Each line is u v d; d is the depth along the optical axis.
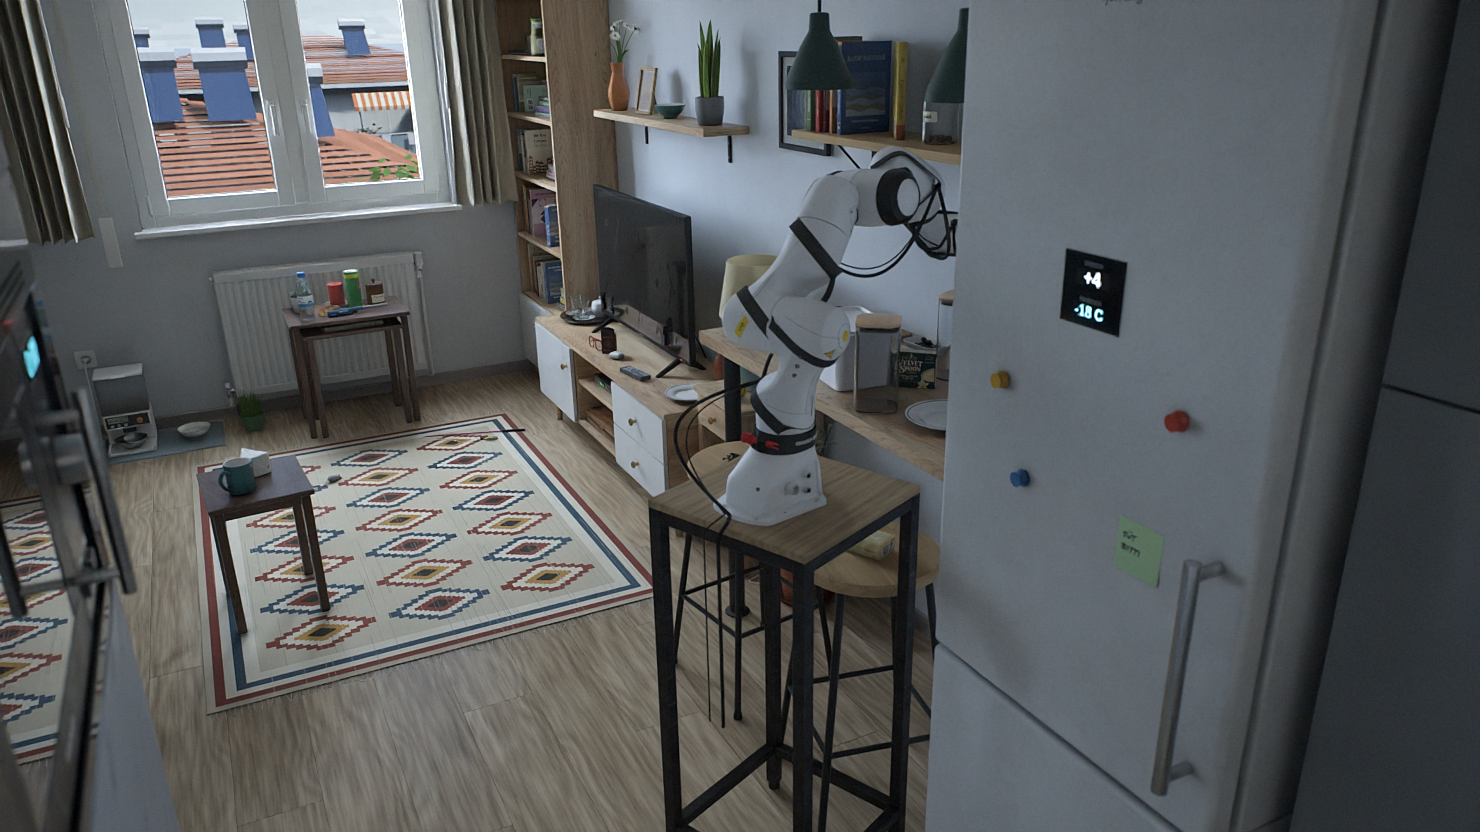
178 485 4.403
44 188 4.431
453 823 2.501
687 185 4.230
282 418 5.143
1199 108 1.220
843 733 2.791
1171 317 1.309
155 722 2.889
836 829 2.460
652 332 4.225
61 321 4.732
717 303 4.173
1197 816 1.417
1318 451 1.253
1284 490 1.246
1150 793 1.489
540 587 3.536
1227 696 1.337
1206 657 1.355
